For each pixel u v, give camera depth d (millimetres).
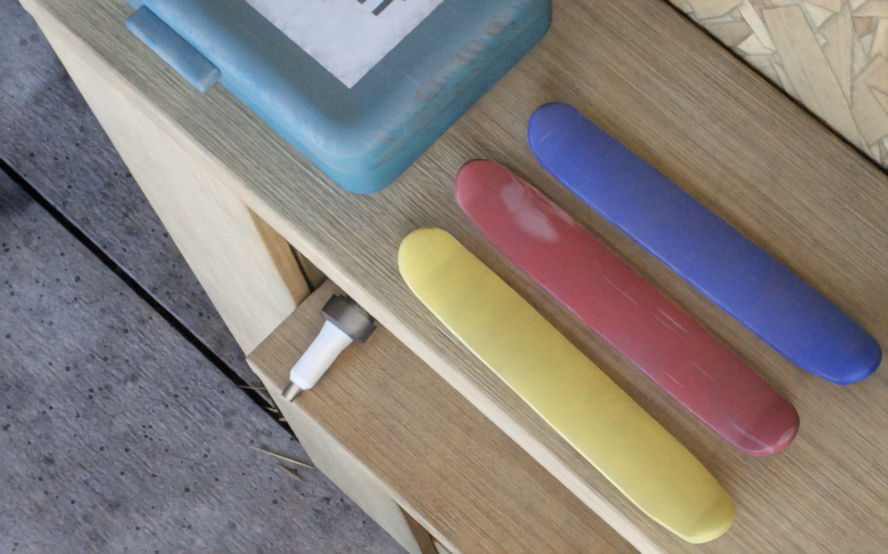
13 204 1361
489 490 755
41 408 1309
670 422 446
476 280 455
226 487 1285
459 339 453
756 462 442
